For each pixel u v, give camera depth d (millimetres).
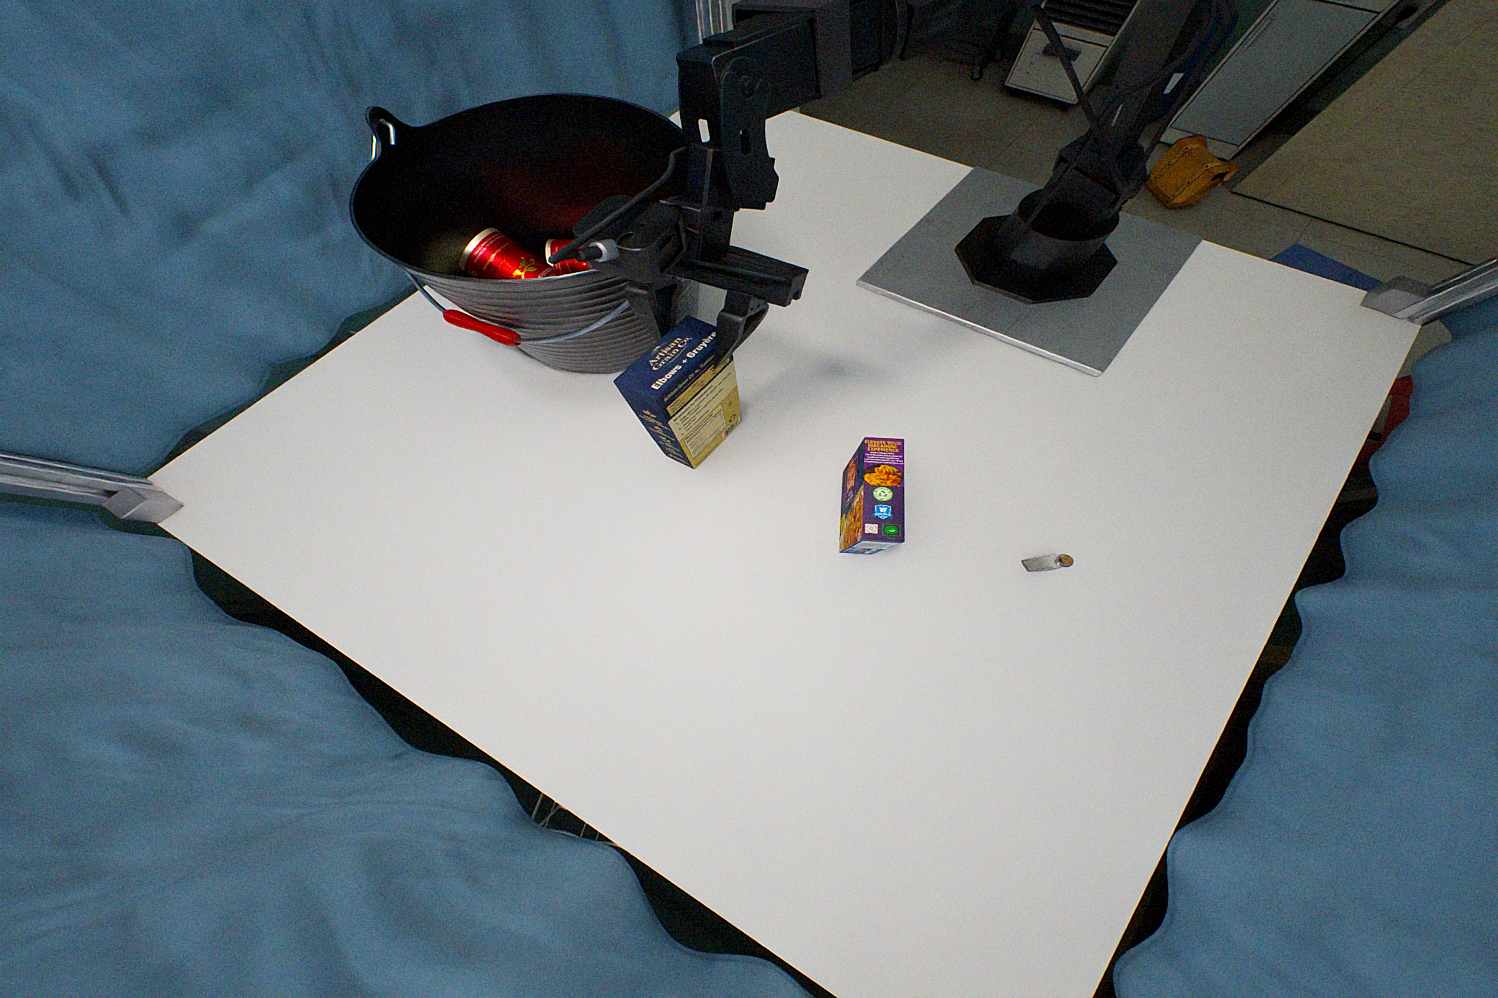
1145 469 555
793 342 632
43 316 437
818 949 400
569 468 570
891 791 441
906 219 711
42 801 260
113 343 484
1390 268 1686
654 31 702
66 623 390
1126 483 549
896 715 465
